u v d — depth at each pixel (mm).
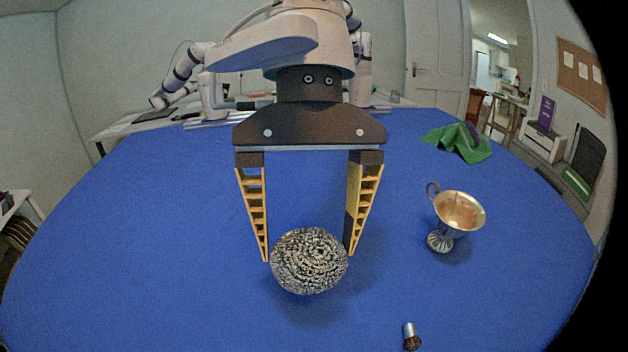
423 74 1562
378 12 1507
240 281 275
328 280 160
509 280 157
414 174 460
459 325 141
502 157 465
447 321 156
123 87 1739
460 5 1129
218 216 403
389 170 487
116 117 1896
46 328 110
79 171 1901
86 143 2008
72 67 1498
